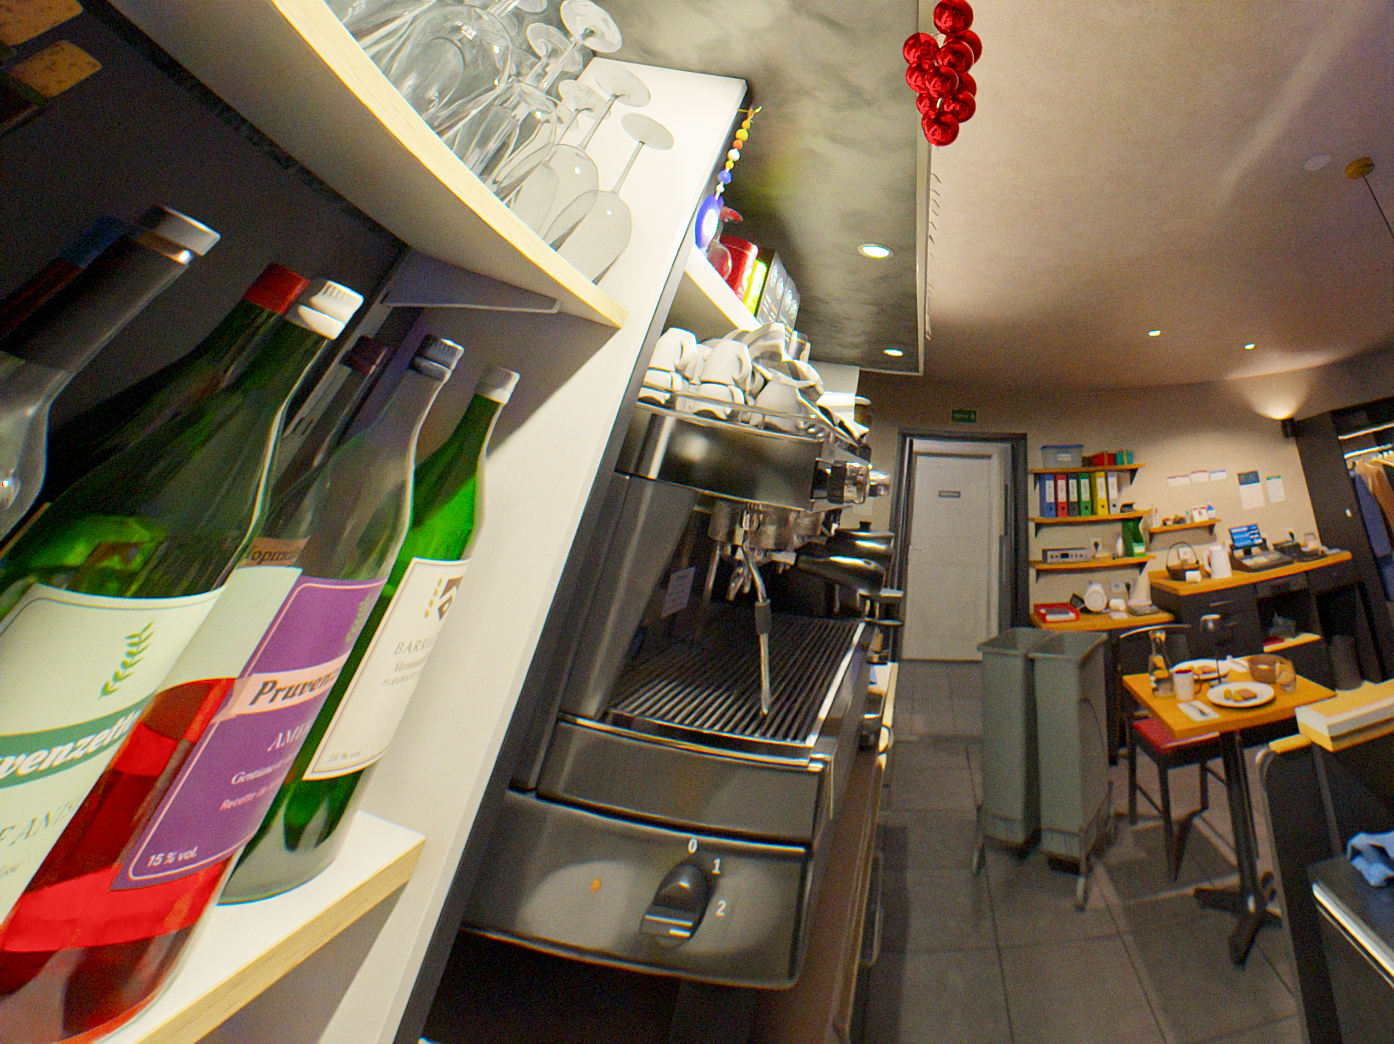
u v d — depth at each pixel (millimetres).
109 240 112
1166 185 1480
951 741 1750
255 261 216
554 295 366
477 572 222
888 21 640
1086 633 1737
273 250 230
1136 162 1395
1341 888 280
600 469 323
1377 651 1871
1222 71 1157
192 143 184
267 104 195
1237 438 3391
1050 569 2607
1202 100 1224
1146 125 1285
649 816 166
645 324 434
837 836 273
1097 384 3584
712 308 634
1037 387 3617
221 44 156
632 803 169
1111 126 1286
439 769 130
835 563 412
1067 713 1282
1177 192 1510
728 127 663
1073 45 1105
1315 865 321
